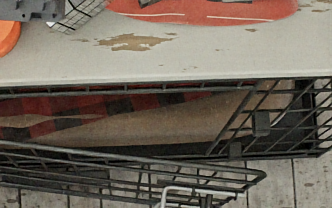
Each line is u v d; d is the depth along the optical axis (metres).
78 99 1.332
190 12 0.772
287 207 1.387
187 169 1.392
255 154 1.326
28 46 0.762
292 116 1.407
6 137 1.317
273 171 1.399
